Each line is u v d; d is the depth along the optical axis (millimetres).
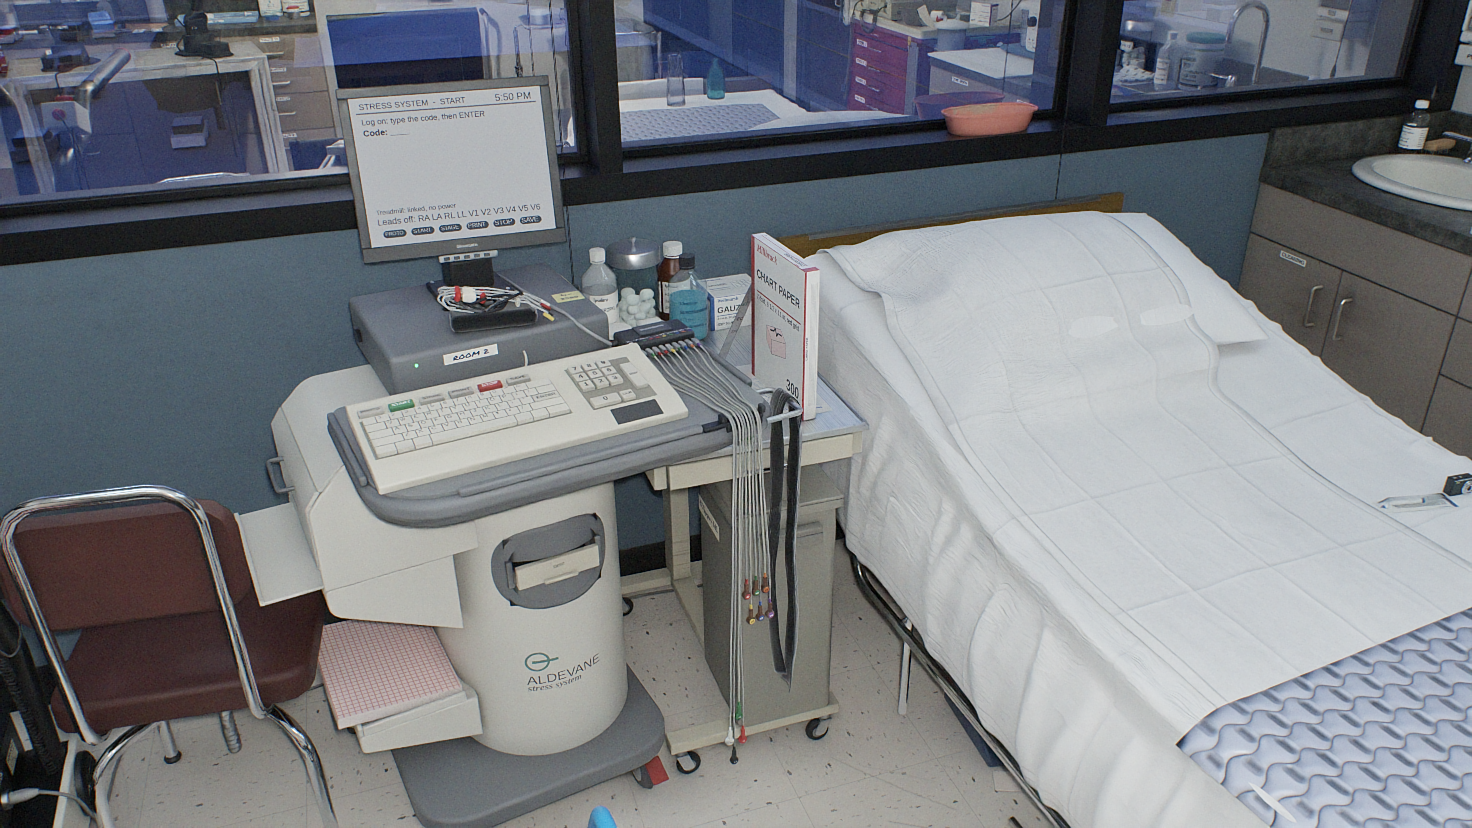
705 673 2496
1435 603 1608
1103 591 1636
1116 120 2736
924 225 2525
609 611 2024
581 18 2257
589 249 2392
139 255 2098
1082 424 1995
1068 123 2712
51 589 1595
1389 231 2580
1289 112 2860
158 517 1590
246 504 2383
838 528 2961
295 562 1814
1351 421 2074
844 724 2348
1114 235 2231
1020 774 1756
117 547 1593
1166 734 1450
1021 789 2184
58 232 2032
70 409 2177
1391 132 2983
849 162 2504
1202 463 1925
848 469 2190
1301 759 1333
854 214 2570
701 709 2392
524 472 1546
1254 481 1894
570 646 1967
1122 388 2038
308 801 2171
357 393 1884
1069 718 1598
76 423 2193
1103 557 1705
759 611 1861
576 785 2012
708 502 2141
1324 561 1701
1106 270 2140
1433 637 1538
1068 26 2674
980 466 1877
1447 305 2470
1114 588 1642
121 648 1869
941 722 2352
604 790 2190
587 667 2012
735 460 1708
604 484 1919
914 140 2571
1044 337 2058
